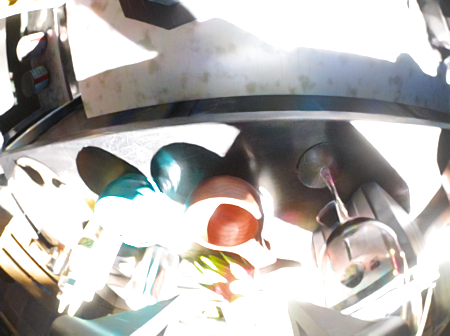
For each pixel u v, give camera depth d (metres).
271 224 0.325
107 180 0.308
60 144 0.279
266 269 0.407
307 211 0.303
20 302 0.605
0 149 0.346
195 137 0.253
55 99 0.934
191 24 0.274
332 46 0.265
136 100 0.353
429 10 0.114
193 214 0.275
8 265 0.336
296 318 0.077
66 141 0.276
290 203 0.297
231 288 0.331
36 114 0.906
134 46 0.297
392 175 0.251
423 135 0.203
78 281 0.223
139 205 0.243
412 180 0.250
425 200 0.271
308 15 0.243
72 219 0.394
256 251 0.267
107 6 0.250
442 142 0.198
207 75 0.321
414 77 0.248
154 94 0.345
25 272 0.548
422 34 0.179
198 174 0.283
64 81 0.639
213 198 0.227
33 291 0.407
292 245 0.354
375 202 0.206
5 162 0.332
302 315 0.071
